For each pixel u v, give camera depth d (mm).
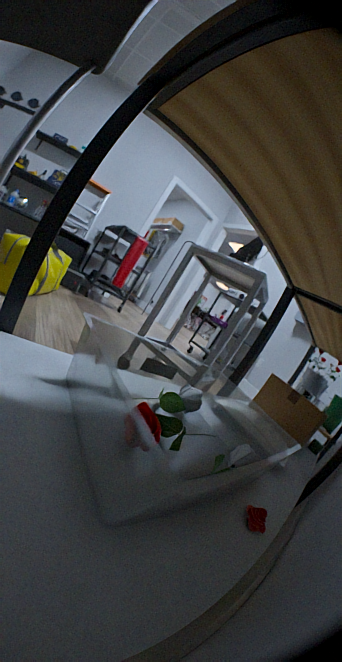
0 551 85
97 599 75
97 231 2676
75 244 2370
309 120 116
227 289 11348
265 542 168
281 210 358
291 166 224
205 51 116
